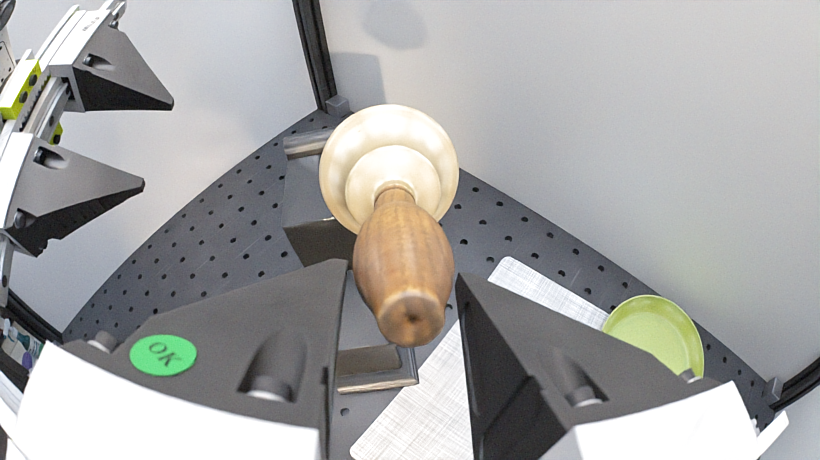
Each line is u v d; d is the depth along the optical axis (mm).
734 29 185
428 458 387
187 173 641
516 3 371
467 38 463
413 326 69
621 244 498
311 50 676
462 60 498
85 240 492
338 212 214
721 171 298
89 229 493
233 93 631
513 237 576
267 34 610
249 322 55
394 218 89
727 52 210
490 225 593
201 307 56
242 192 679
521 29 394
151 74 130
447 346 477
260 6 558
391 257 76
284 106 750
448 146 209
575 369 55
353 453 395
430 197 167
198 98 575
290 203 364
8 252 72
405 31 531
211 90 588
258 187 683
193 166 645
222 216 645
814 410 145
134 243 602
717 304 393
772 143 216
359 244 89
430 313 67
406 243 79
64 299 478
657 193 396
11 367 166
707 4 194
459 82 533
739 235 314
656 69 297
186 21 462
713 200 328
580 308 492
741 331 367
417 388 445
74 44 94
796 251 231
